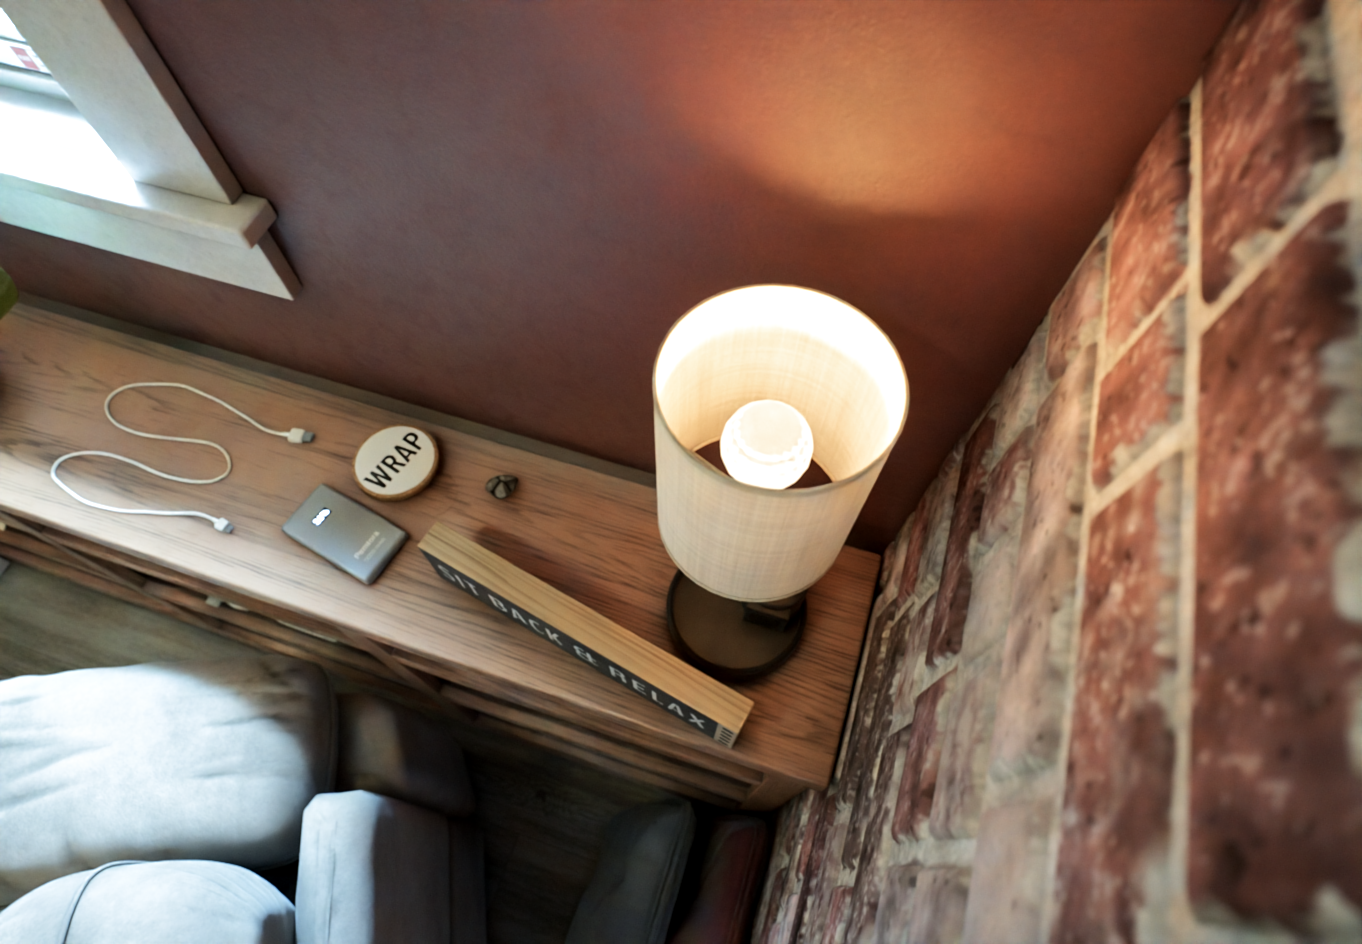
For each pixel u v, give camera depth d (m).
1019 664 0.337
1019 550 0.384
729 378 0.551
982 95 0.380
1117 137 0.377
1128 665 0.244
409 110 0.508
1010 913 0.271
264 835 0.861
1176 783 0.208
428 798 1.108
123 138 0.601
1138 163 0.375
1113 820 0.226
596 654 0.690
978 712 0.372
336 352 0.850
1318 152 0.223
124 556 1.058
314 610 0.783
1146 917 0.198
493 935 1.354
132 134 0.592
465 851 1.230
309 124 0.549
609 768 1.397
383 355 0.821
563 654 0.765
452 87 0.480
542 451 0.904
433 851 1.070
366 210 0.615
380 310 0.743
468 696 1.204
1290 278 0.215
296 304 0.784
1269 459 0.200
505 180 0.537
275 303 0.796
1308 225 0.213
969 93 0.381
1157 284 0.313
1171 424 0.271
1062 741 0.285
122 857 0.819
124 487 0.846
